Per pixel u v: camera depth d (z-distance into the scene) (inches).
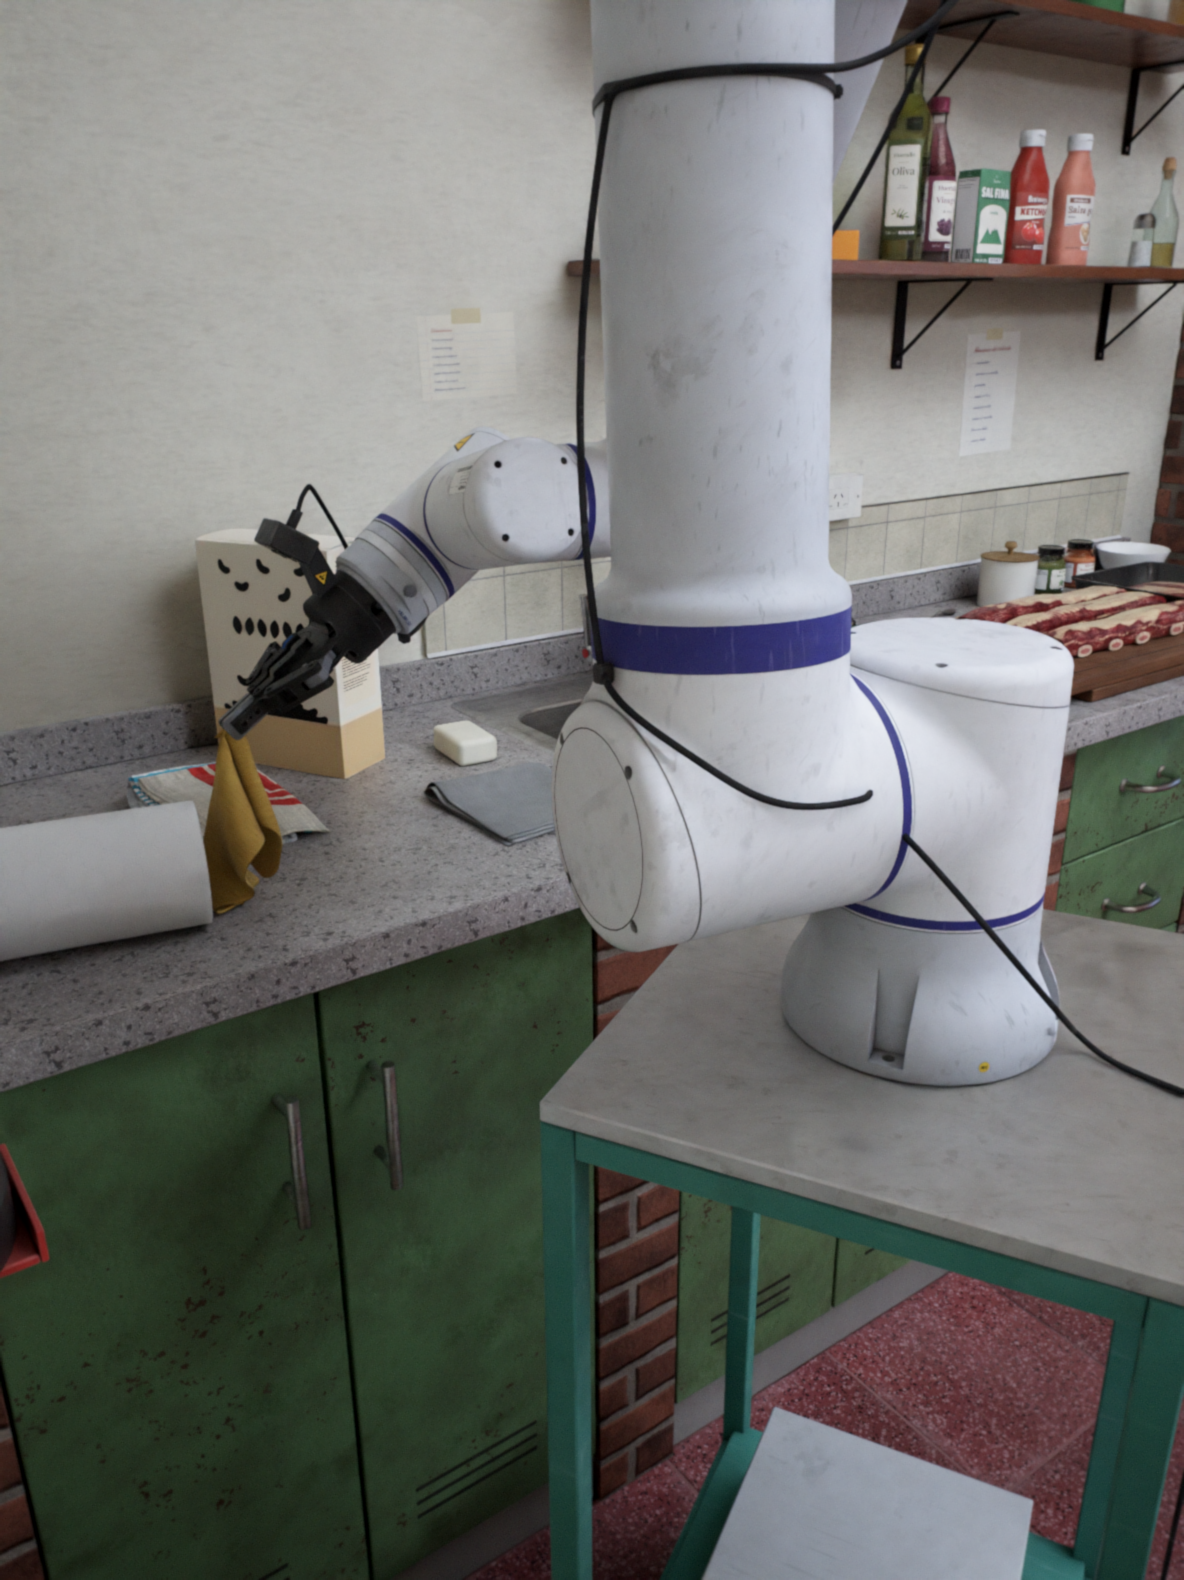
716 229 25.44
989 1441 65.90
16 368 53.92
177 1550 47.96
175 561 60.19
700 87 24.75
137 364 56.69
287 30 56.36
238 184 57.01
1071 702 68.79
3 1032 37.75
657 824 27.52
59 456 55.90
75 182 53.21
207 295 57.59
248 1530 49.76
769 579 27.51
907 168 72.42
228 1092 43.50
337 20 57.47
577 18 64.19
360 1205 48.35
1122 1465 28.63
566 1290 34.64
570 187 66.66
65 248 53.70
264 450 61.16
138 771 59.48
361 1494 53.60
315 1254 47.76
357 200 60.33
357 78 58.72
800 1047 35.17
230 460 60.34
